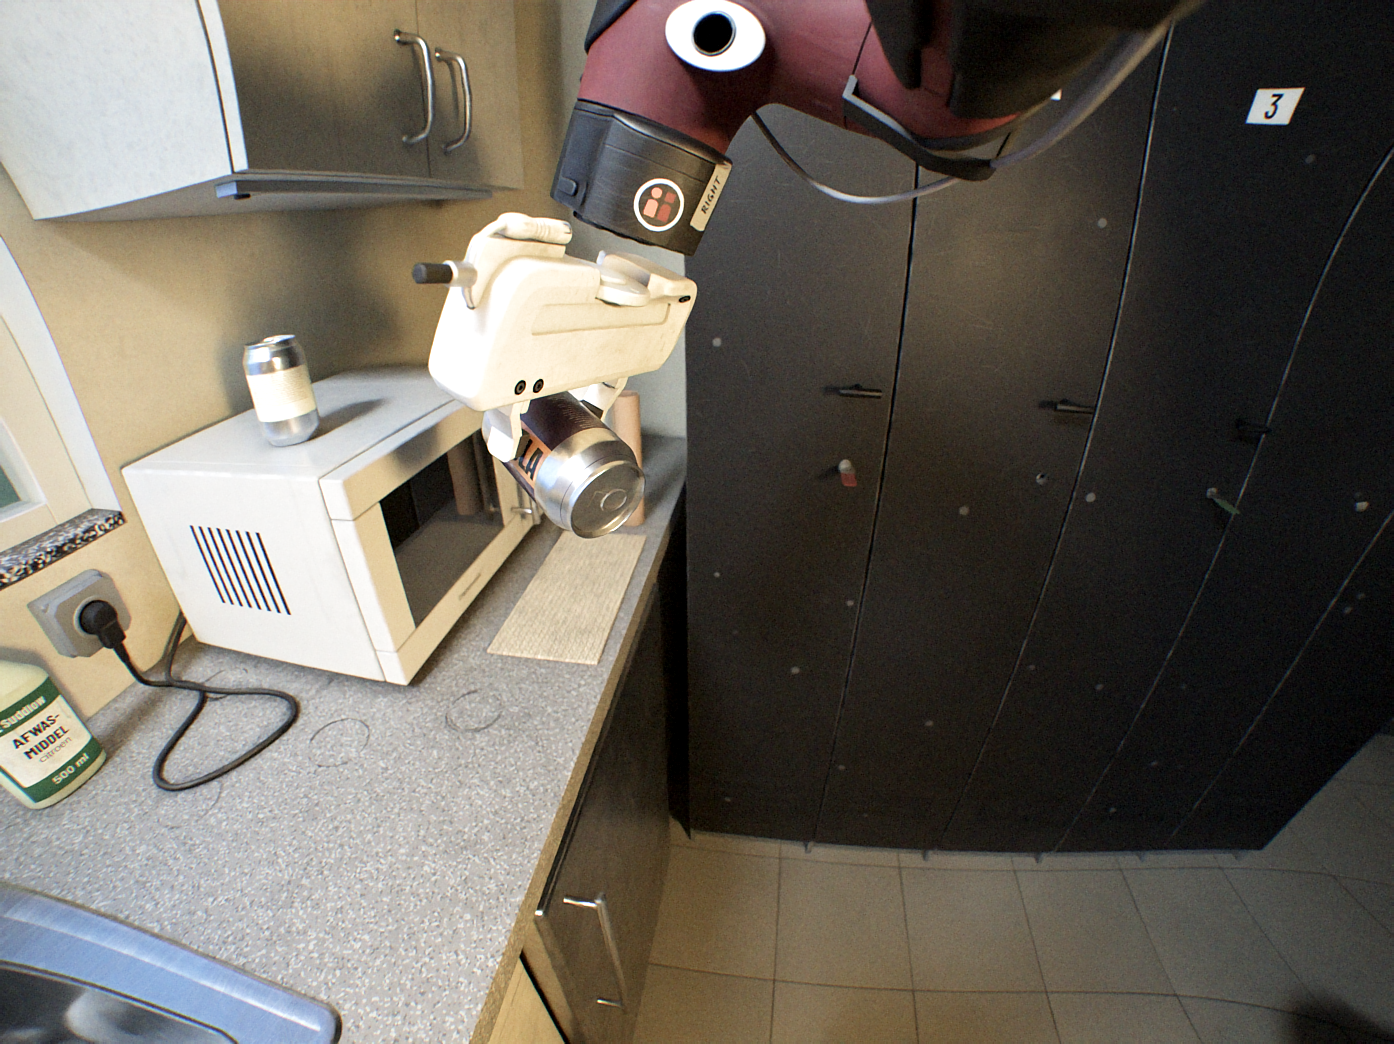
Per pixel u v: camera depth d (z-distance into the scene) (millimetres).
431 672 643
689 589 977
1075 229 627
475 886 416
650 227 245
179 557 582
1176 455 729
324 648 600
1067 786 1067
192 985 319
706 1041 945
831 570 915
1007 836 1166
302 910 381
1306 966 948
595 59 236
